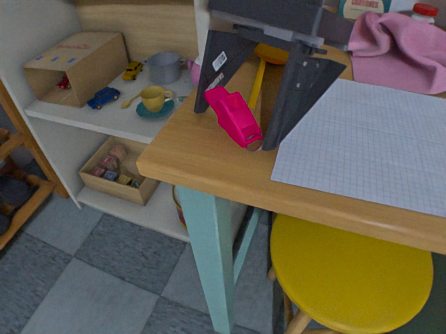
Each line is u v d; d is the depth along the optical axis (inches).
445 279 17.16
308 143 9.26
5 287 28.43
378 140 9.25
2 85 25.12
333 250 17.06
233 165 8.73
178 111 10.83
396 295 14.77
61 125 29.85
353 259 16.54
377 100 10.94
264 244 31.85
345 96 11.16
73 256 31.33
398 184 7.89
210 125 10.14
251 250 31.40
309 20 6.84
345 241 17.44
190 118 10.48
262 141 9.45
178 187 10.58
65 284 28.88
